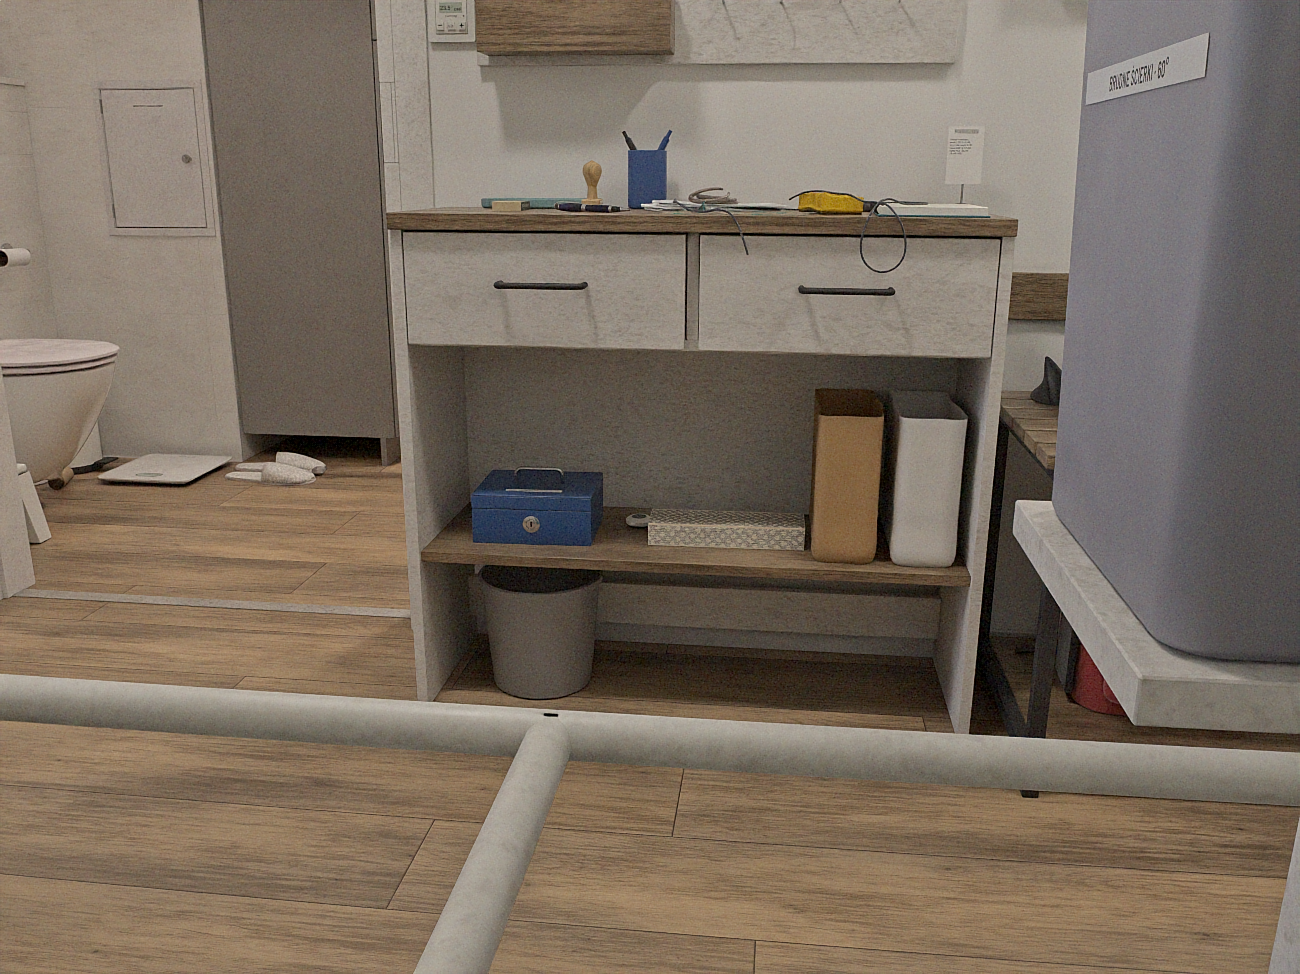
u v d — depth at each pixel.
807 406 1.932
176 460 3.345
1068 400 0.481
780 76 1.815
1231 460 0.335
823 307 1.588
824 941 1.286
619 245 1.598
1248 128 0.310
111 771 1.641
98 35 3.117
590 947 1.274
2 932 1.287
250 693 0.359
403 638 2.125
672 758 0.338
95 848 1.452
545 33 1.756
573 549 1.791
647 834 1.496
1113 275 0.417
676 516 1.841
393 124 1.901
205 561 2.540
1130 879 1.400
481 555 1.767
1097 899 1.361
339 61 3.066
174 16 3.078
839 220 1.540
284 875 1.401
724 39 1.793
